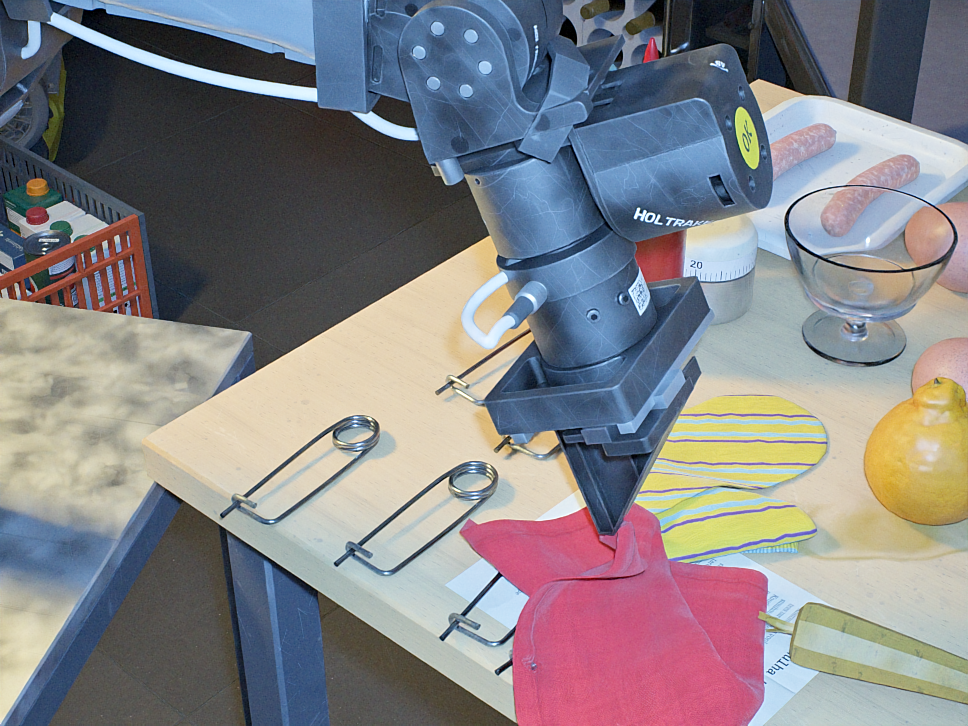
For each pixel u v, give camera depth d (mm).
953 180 1154
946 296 1065
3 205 2802
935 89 1841
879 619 818
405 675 2003
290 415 961
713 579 826
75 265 2480
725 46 668
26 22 736
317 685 1062
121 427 1036
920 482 842
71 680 910
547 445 937
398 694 1977
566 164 679
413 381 989
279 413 963
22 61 739
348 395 977
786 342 1022
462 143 661
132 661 2024
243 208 2957
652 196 655
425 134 664
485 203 692
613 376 690
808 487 904
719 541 849
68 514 966
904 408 860
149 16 698
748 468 915
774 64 2214
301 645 1030
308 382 988
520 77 646
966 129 1759
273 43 685
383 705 1963
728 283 1018
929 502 846
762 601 815
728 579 825
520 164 673
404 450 933
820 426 947
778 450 928
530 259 704
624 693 763
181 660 2025
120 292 2509
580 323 702
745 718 744
